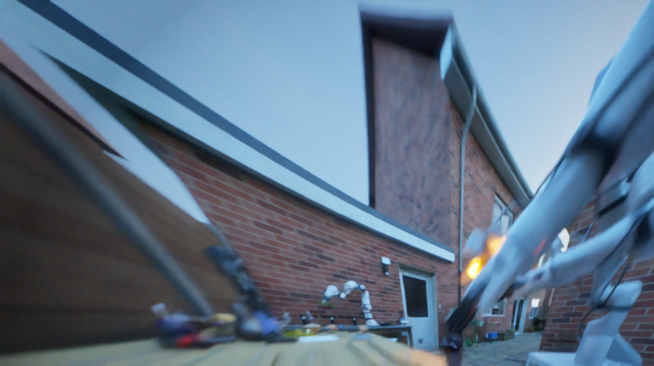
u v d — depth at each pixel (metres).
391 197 5.287
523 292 0.403
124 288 0.741
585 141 0.186
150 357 0.461
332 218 2.296
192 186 1.728
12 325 0.508
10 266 0.556
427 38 3.131
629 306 0.541
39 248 0.618
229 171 1.814
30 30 1.404
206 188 1.762
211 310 1.047
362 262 2.628
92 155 0.983
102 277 0.702
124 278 0.761
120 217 0.866
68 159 0.816
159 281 0.889
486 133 3.516
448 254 3.643
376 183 5.804
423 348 4.259
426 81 3.368
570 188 0.199
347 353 0.549
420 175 4.027
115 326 0.656
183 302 0.949
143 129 1.614
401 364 0.426
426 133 3.612
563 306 1.944
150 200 1.160
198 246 1.360
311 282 2.289
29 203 0.664
